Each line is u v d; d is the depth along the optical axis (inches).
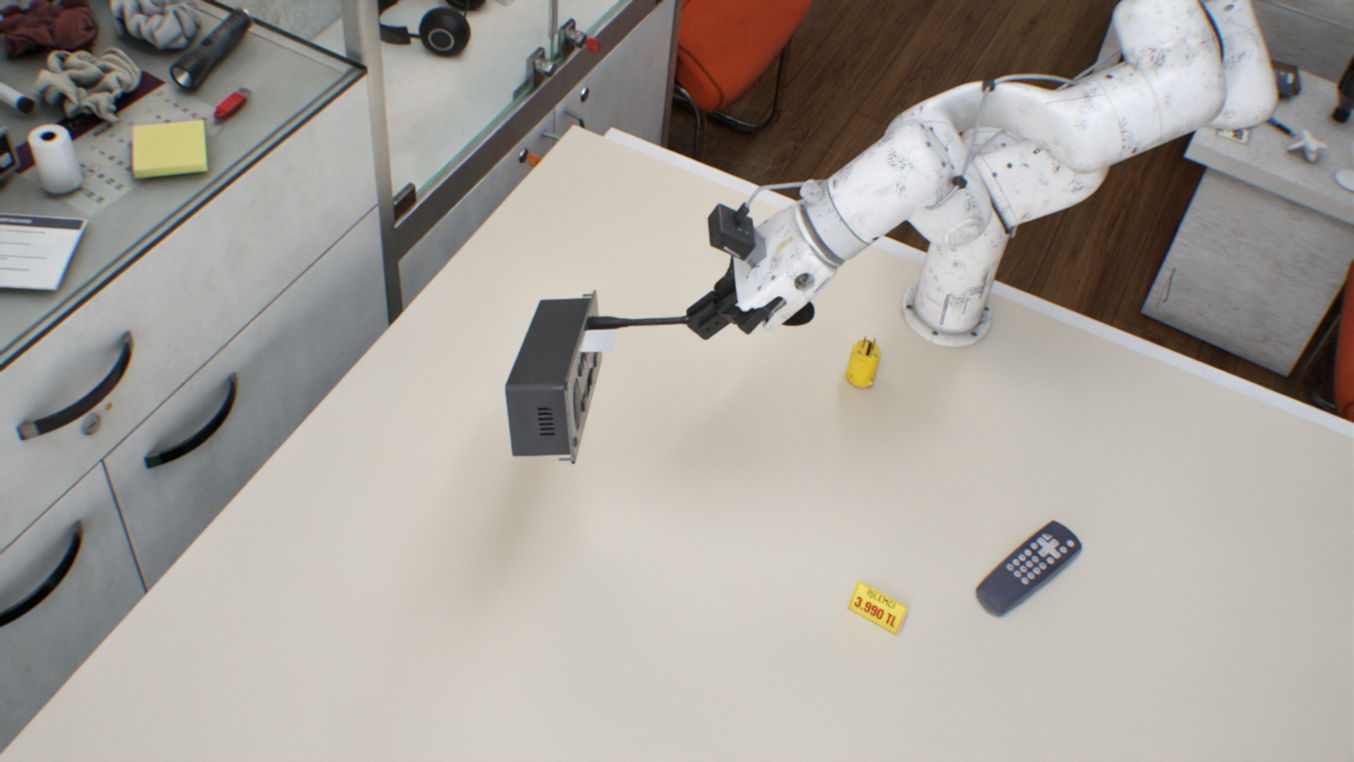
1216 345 113.54
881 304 71.81
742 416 65.52
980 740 54.93
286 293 64.55
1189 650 58.86
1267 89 53.94
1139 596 60.55
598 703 54.40
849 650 57.20
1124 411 68.22
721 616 57.73
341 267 68.24
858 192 49.51
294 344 67.01
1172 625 59.66
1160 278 112.46
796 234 51.40
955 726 55.25
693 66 102.26
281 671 54.00
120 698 52.56
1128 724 56.09
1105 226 123.18
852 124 129.97
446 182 75.53
